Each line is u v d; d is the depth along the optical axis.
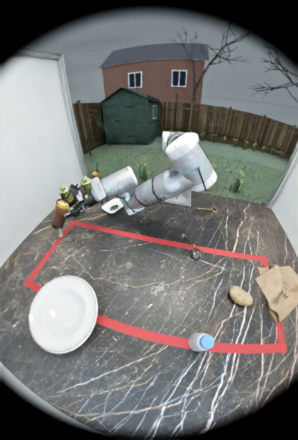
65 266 0.568
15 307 0.402
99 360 0.319
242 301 0.410
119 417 0.197
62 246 0.651
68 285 0.465
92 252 0.629
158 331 0.393
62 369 0.281
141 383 0.275
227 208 0.872
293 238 0.615
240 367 0.280
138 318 0.425
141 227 0.750
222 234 0.703
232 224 0.758
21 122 0.498
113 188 0.554
